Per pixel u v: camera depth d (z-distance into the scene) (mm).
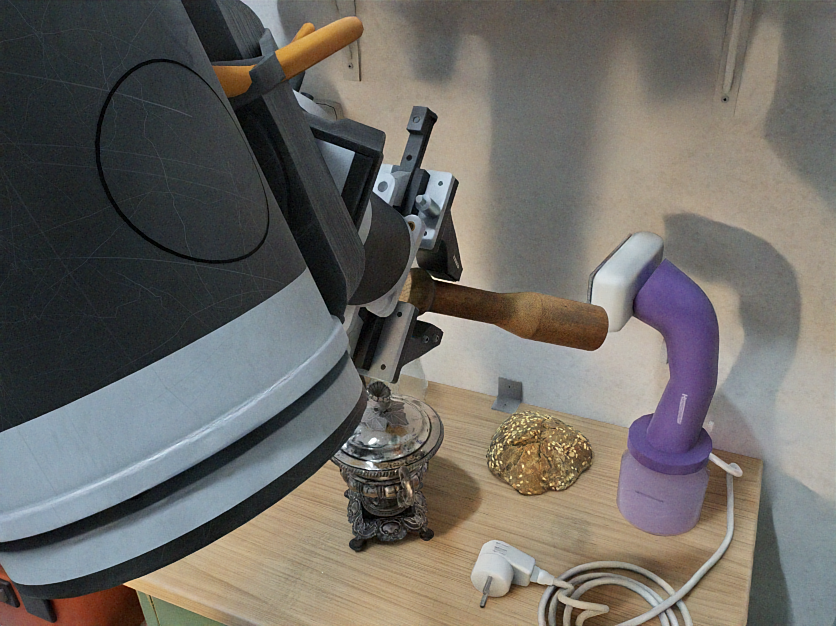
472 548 795
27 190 86
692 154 757
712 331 696
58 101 88
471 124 833
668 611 719
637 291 705
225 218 100
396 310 422
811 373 820
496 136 829
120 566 95
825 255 755
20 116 86
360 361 414
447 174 430
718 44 701
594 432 937
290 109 177
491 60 790
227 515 97
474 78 807
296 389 102
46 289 88
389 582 763
